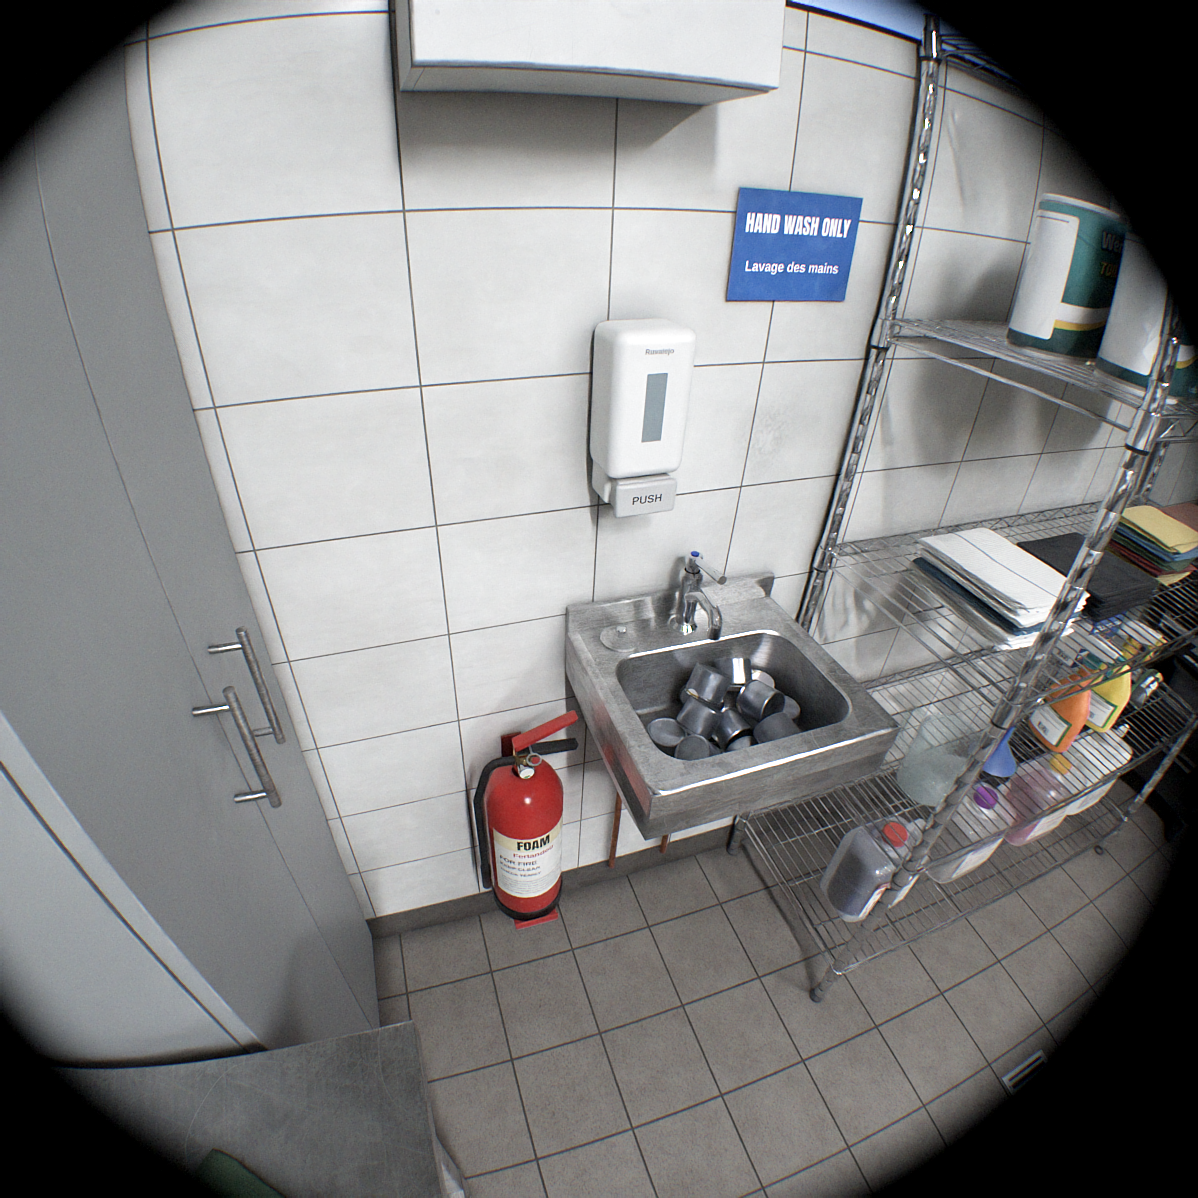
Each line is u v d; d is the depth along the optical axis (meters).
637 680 0.998
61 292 0.371
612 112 0.637
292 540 0.813
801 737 0.823
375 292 0.677
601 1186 0.988
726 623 1.042
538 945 1.405
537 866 1.105
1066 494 1.245
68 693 0.329
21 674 0.285
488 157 0.632
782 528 1.051
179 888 0.426
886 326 0.849
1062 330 0.644
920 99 0.685
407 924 1.408
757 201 0.728
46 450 0.339
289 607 0.866
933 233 0.819
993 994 1.238
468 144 0.619
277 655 0.904
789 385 0.897
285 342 0.678
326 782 1.078
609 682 0.918
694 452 0.915
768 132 0.689
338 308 0.675
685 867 1.577
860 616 1.249
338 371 0.713
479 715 1.092
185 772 0.486
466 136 0.614
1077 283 0.611
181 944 0.406
